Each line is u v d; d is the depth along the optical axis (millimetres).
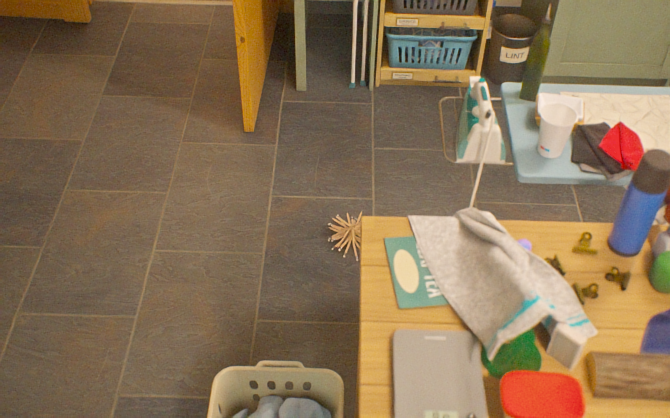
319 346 2619
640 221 1665
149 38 3839
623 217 1687
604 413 1479
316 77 3655
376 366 1538
